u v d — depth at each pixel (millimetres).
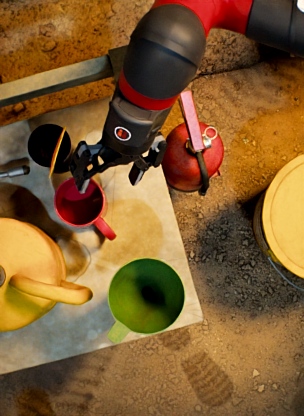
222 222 2109
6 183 1291
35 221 1286
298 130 2130
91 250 1283
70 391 2072
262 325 2089
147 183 1292
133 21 1928
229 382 2078
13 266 1093
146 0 1893
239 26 1029
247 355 2084
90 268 1281
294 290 2097
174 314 1086
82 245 1284
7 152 1295
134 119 975
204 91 2137
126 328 1066
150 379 2077
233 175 2119
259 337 2087
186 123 1517
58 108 2099
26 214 1287
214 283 2098
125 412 2070
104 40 1942
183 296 1078
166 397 2074
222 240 2106
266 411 2071
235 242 2106
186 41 912
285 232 1741
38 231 1189
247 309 2093
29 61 1932
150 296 1159
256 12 1000
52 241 1238
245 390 2076
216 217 2110
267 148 2125
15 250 1105
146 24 921
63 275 1234
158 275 1118
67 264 1281
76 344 1271
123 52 1146
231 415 2071
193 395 2075
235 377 2079
